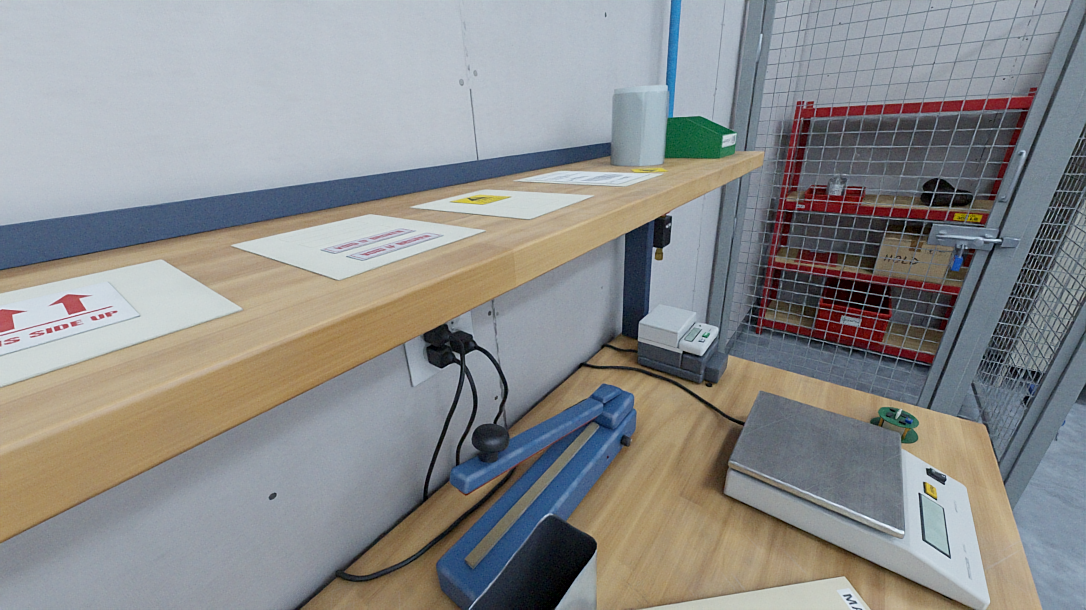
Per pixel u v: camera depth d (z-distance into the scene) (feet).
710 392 3.006
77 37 1.024
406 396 2.090
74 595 1.234
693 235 5.316
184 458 1.385
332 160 1.568
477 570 1.684
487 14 2.004
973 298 4.675
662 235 3.884
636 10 3.086
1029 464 4.839
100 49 1.057
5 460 0.387
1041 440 4.703
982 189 7.715
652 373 3.217
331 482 1.848
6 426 0.412
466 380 2.425
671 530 2.021
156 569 1.386
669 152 2.668
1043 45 6.745
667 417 2.780
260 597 1.695
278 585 1.747
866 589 1.731
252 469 1.566
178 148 1.214
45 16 0.979
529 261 0.967
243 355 0.531
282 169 1.440
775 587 1.756
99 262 0.977
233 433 1.488
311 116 1.479
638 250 3.456
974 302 4.655
